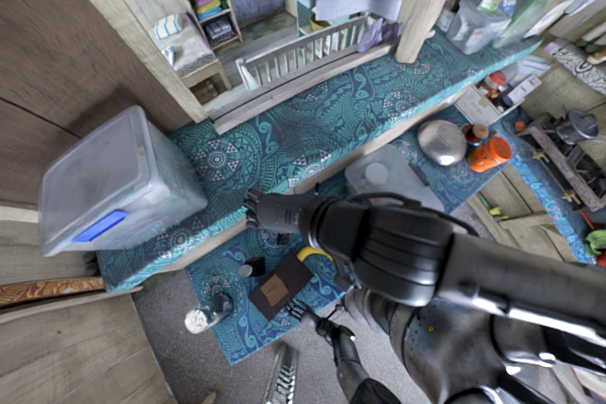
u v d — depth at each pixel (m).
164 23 1.616
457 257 0.115
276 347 1.375
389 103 0.515
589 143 0.705
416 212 0.116
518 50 0.597
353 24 1.143
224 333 0.681
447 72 0.549
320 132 0.494
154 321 1.441
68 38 0.215
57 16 0.194
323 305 0.700
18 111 0.239
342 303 1.334
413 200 0.137
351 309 1.202
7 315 0.630
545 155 0.805
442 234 0.112
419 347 0.475
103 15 0.211
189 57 1.550
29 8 0.181
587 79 0.574
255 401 1.265
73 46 0.227
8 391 0.612
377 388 0.306
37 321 0.768
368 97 0.522
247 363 1.346
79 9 0.200
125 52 0.289
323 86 0.539
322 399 1.259
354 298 1.219
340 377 0.371
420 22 0.430
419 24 0.436
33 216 0.383
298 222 0.194
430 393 0.402
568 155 0.709
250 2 2.181
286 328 0.682
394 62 0.562
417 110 0.550
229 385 1.301
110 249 0.428
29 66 0.212
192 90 1.877
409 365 0.500
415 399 1.222
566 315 0.090
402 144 0.875
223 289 0.726
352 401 0.307
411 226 0.114
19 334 0.692
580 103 0.669
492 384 0.344
